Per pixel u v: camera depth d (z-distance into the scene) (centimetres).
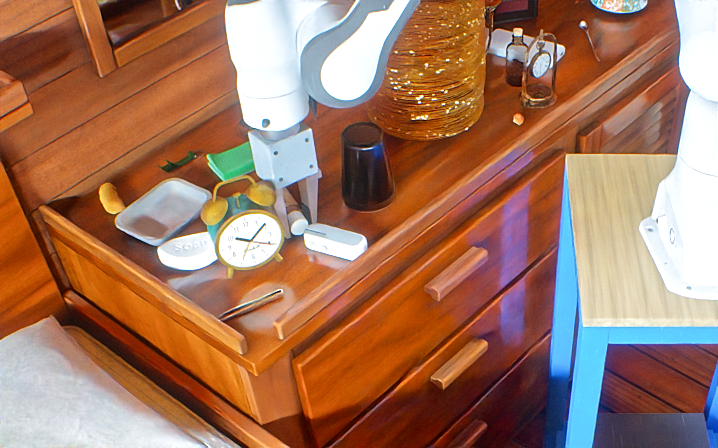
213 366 131.8
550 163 159.3
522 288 174.7
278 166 125.5
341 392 142.8
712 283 132.6
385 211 141.0
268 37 111.4
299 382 133.9
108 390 127.9
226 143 152.4
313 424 141.2
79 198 144.5
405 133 153.5
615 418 195.6
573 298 174.8
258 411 131.7
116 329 145.3
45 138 133.9
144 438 122.8
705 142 124.1
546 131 151.5
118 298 140.0
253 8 108.8
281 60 114.2
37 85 128.2
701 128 123.1
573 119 156.6
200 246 132.5
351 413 148.3
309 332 128.0
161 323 134.5
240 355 123.0
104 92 138.0
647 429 193.8
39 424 120.4
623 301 132.0
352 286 130.9
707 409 203.4
